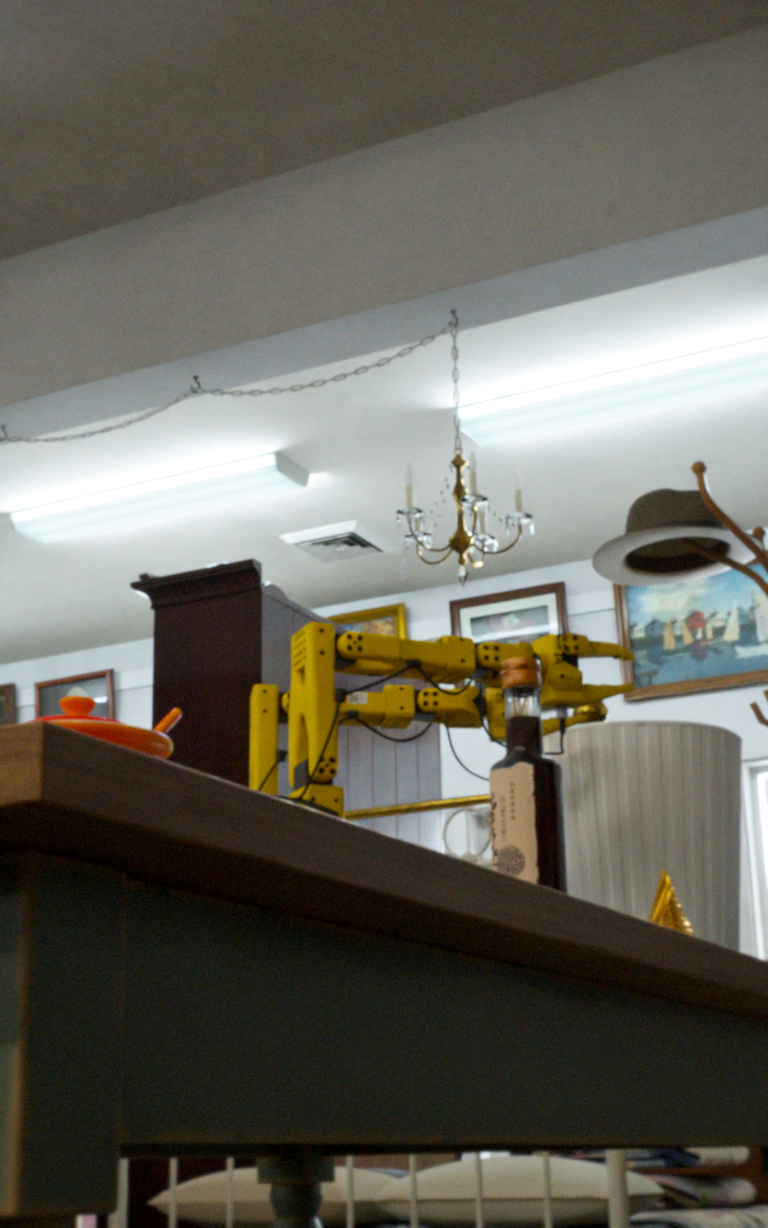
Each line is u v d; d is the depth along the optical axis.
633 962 1.186
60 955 0.727
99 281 5.125
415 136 4.721
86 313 5.115
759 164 4.209
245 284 4.861
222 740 4.326
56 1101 0.710
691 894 1.788
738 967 1.395
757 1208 3.494
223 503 6.596
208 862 0.768
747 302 5.274
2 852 0.728
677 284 5.158
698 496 3.148
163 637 4.496
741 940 6.737
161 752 0.978
